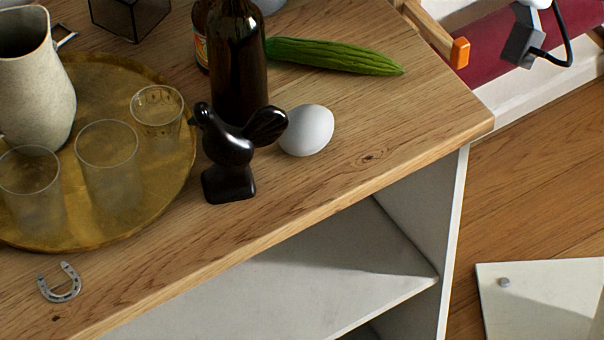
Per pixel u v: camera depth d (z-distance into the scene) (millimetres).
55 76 1770
